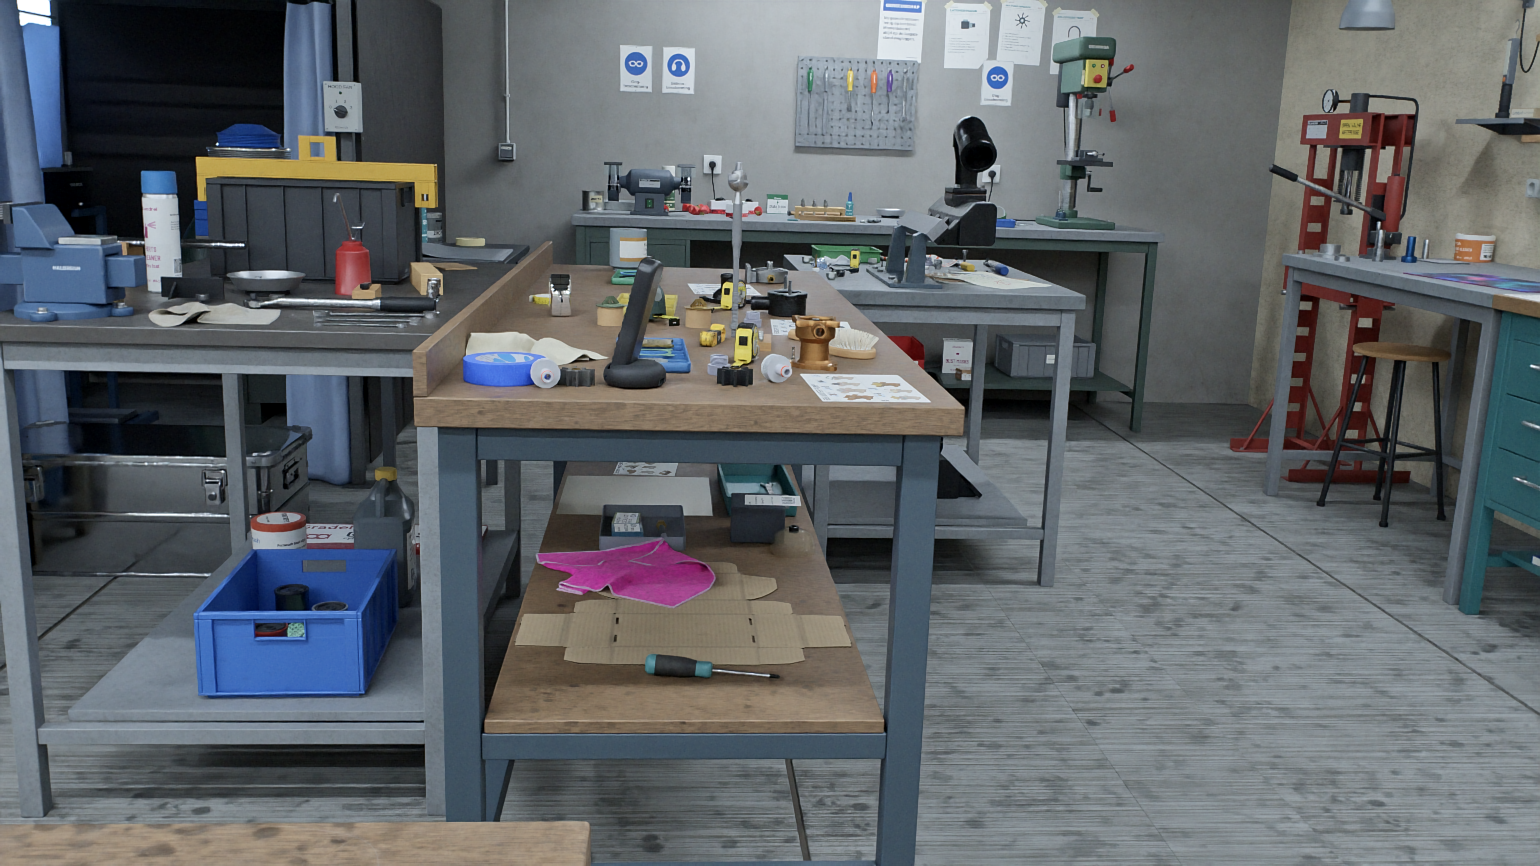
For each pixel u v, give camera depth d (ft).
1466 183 16.562
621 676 6.663
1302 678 10.776
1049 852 7.967
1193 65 21.432
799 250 21.589
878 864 6.470
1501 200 15.857
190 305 7.873
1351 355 17.086
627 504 9.416
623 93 20.856
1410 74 17.859
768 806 8.404
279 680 8.223
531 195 21.082
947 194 12.945
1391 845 8.182
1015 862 7.842
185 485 12.062
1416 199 17.670
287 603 9.019
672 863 6.456
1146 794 8.731
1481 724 10.002
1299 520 15.502
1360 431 17.405
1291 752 9.422
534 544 13.601
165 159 20.302
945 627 11.650
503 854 2.099
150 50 19.953
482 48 20.553
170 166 20.329
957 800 8.565
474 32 20.494
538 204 21.120
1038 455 18.356
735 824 8.168
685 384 6.173
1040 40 21.164
